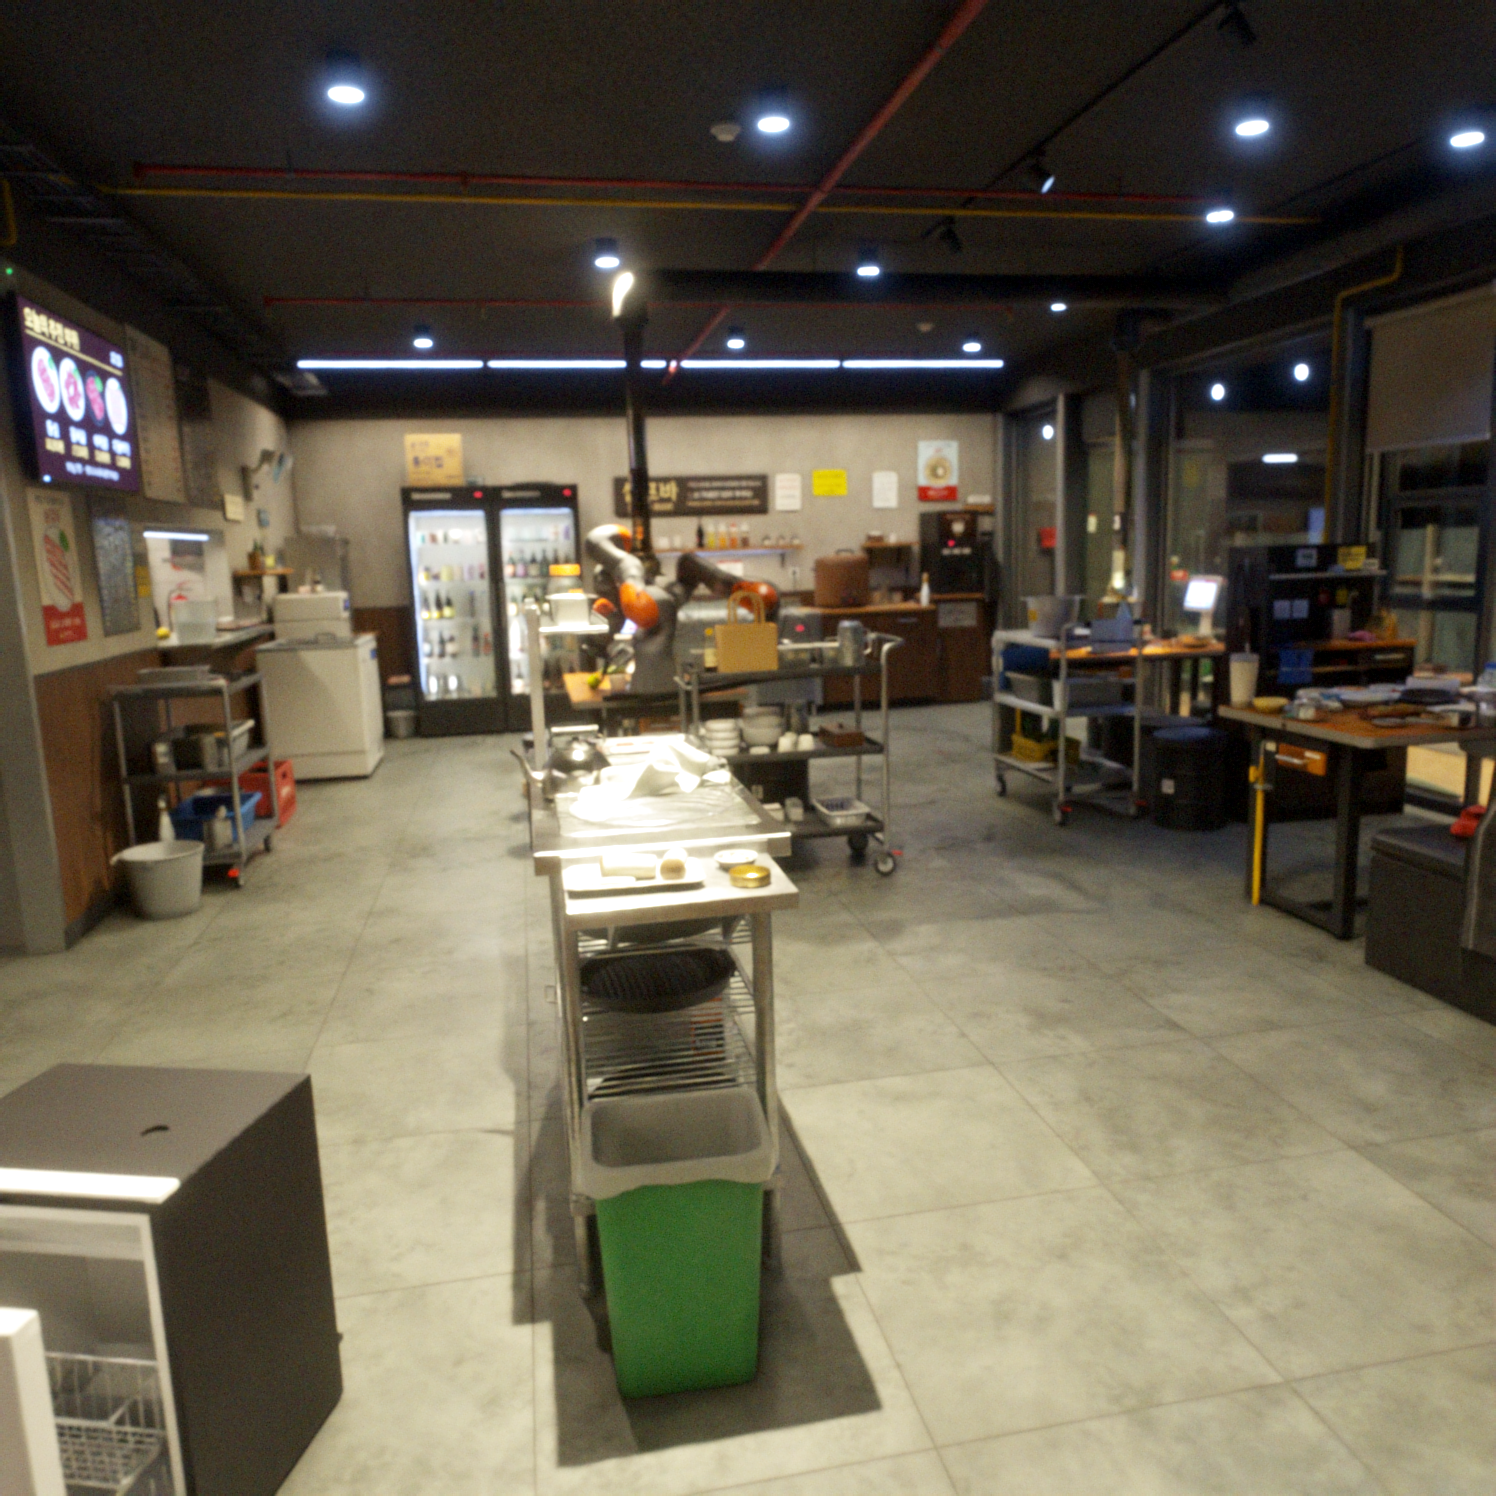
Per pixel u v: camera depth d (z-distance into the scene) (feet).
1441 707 12.773
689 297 17.707
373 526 29.813
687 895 5.832
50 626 13.758
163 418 18.770
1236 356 22.331
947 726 28.193
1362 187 16.009
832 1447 5.733
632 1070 8.218
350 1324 6.775
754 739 15.765
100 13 9.845
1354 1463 5.531
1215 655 21.767
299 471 29.249
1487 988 10.354
